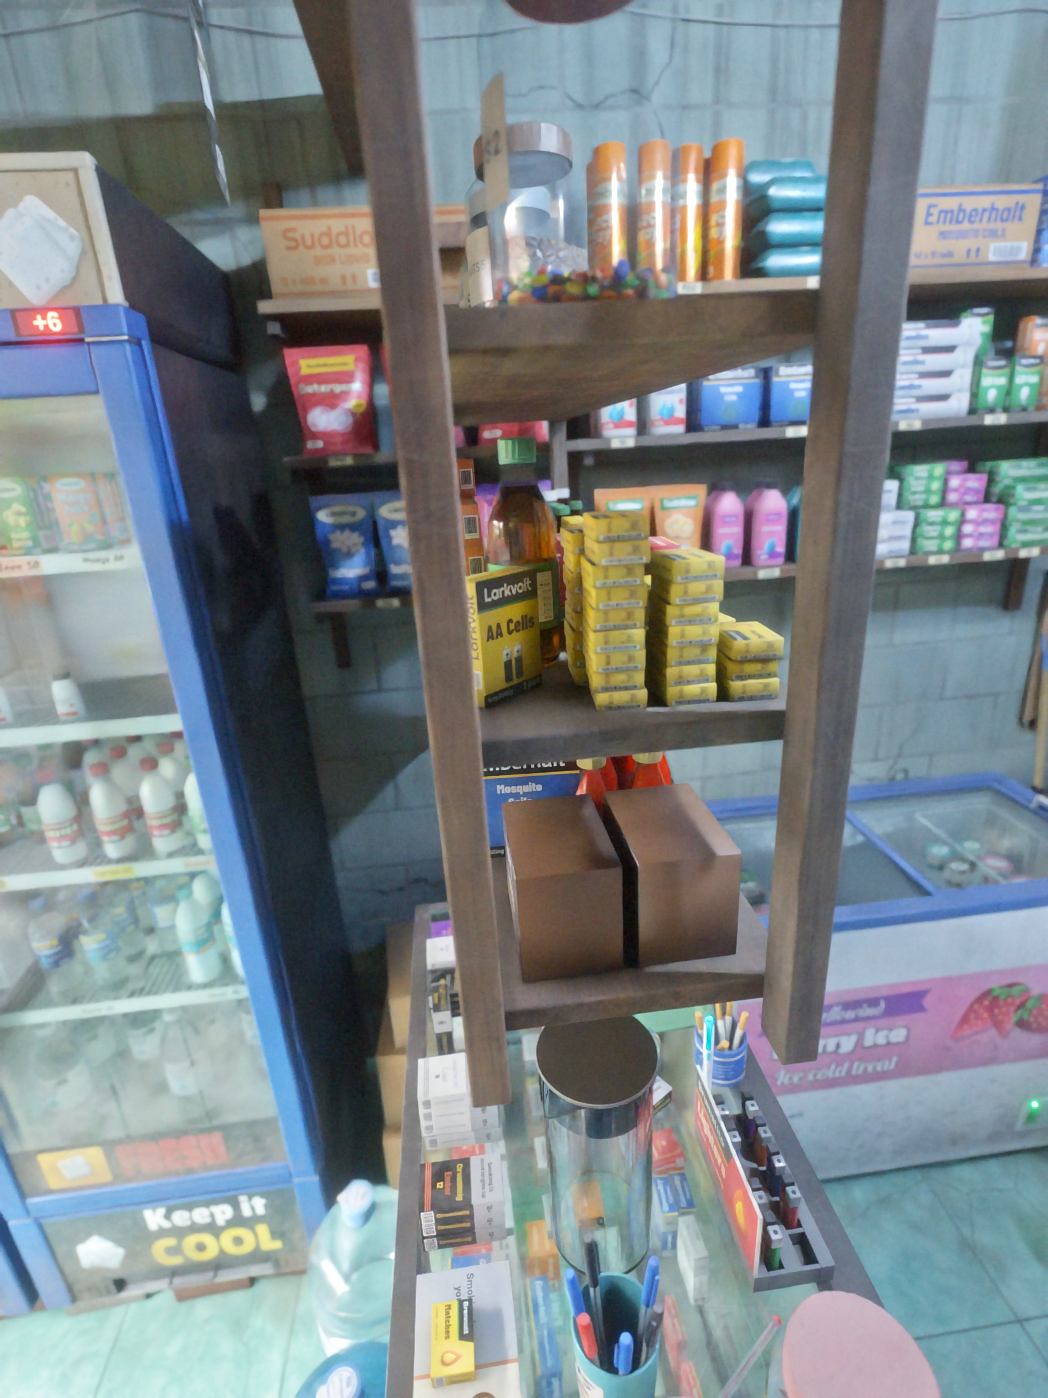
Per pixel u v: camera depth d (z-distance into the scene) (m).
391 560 1.501
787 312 0.386
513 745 0.457
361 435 1.411
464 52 1.395
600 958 0.560
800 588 0.431
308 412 1.386
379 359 1.565
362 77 0.299
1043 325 1.528
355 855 1.985
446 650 0.389
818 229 1.359
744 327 0.386
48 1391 1.470
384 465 1.641
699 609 0.467
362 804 1.933
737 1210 0.669
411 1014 0.997
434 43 1.385
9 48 1.321
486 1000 0.475
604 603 0.461
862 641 0.414
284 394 1.568
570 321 0.376
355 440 1.407
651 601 0.507
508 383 0.565
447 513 0.364
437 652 0.388
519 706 0.511
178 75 1.360
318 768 1.883
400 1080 1.660
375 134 0.306
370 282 1.306
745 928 0.605
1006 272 1.402
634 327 0.380
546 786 0.707
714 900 0.553
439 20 1.374
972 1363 1.423
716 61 1.444
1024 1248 1.615
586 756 0.465
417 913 1.218
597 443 1.429
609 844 0.563
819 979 0.501
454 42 1.388
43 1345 1.549
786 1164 0.738
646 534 0.449
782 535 1.562
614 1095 0.587
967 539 1.605
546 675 0.577
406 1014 1.627
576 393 0.713
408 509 0.361
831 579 0.399
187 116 1.384
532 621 0.528
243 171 1.422
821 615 0.409
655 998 0.543
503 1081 0.502
